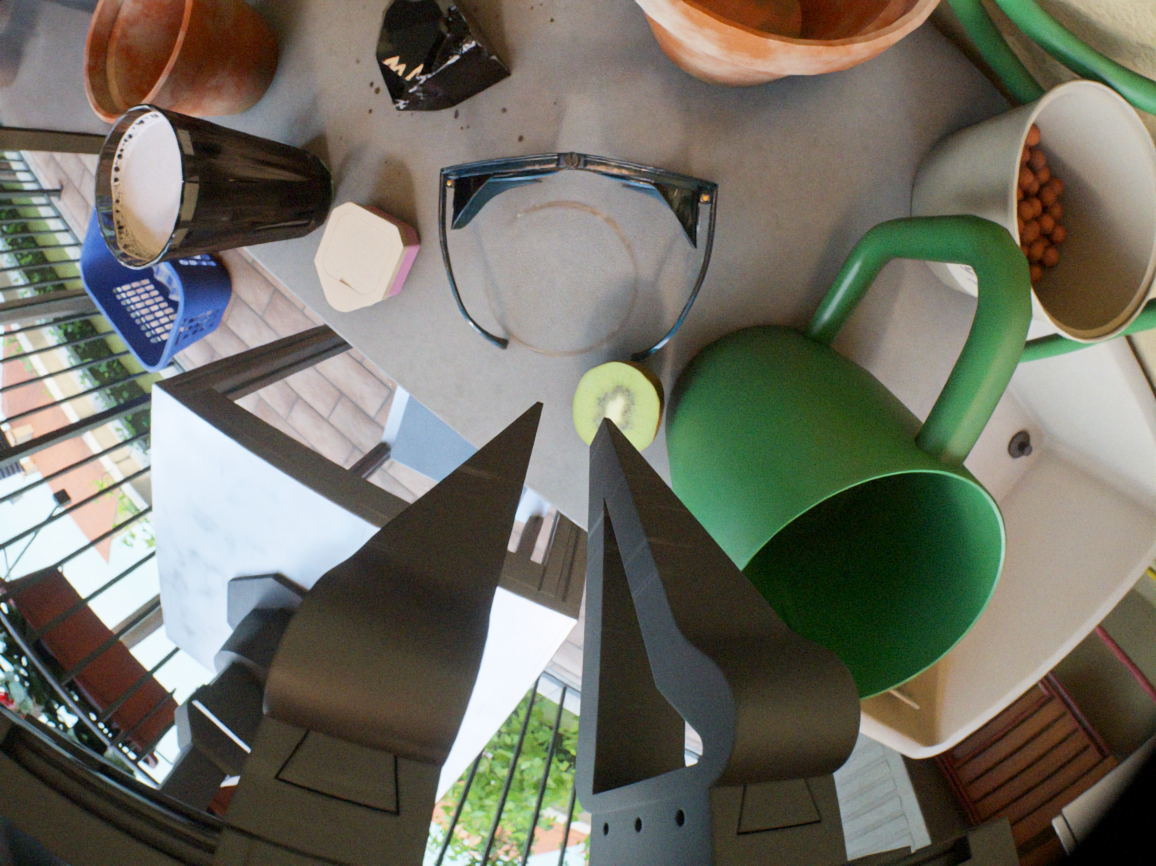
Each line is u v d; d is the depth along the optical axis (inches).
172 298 59.19
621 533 3.22
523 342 12.06
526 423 3.81
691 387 9.71
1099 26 4.39
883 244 6.89
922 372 9.73
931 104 8.53
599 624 3.13
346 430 56.85
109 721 24.27
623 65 10.25
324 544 15.98
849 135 9.27
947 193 7.49
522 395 12.33
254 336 57.84
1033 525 16.62
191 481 17.37
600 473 3.94
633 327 11.35
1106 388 10.65
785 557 8.94
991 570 4.22
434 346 12.66
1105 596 10.43
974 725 12.70
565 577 16.25
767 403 6.83
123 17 9.54
